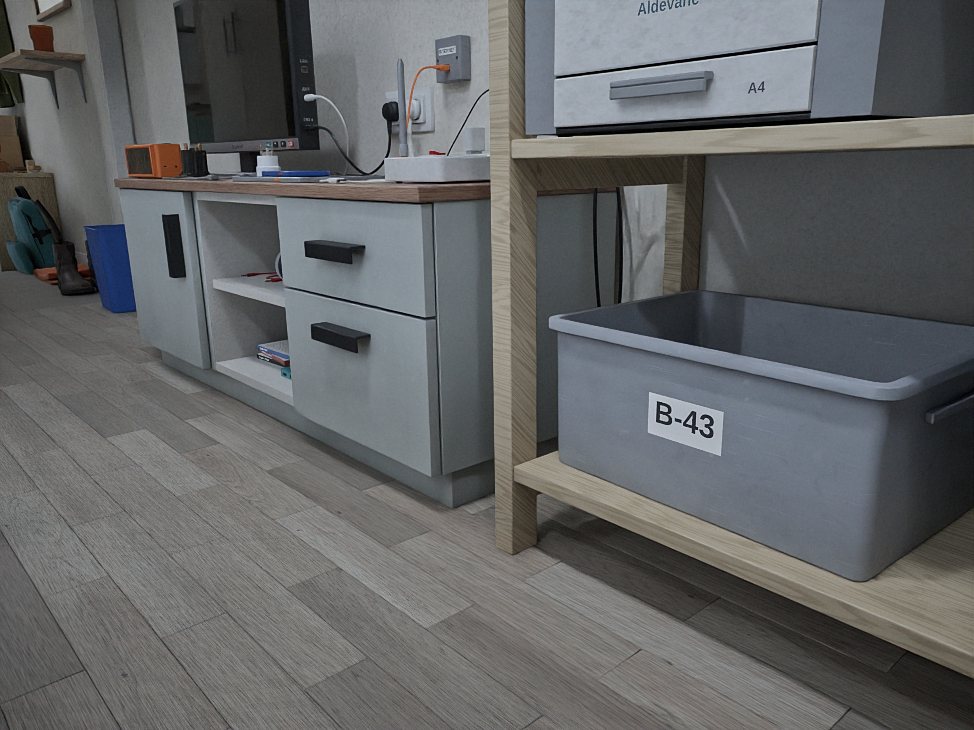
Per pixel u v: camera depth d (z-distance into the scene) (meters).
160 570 0.943
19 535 1.042
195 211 1.550
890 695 0.708
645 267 1.195
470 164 1.032
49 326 2.405
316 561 0.956
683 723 0.674
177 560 0.965
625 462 0.850
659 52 0.680
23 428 1.468
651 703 0.699
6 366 1.928
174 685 0.735
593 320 0.939
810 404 0.666
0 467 1.279
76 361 1.966
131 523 1.068
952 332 0.827
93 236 2.566
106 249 2.532
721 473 0.752
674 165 1.044
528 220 0.875
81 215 3.517
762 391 0.700
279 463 1.272
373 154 1.696
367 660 0.764
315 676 0.742
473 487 1.114
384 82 1.618
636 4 0.689
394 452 1.105
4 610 0.867
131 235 1.814
